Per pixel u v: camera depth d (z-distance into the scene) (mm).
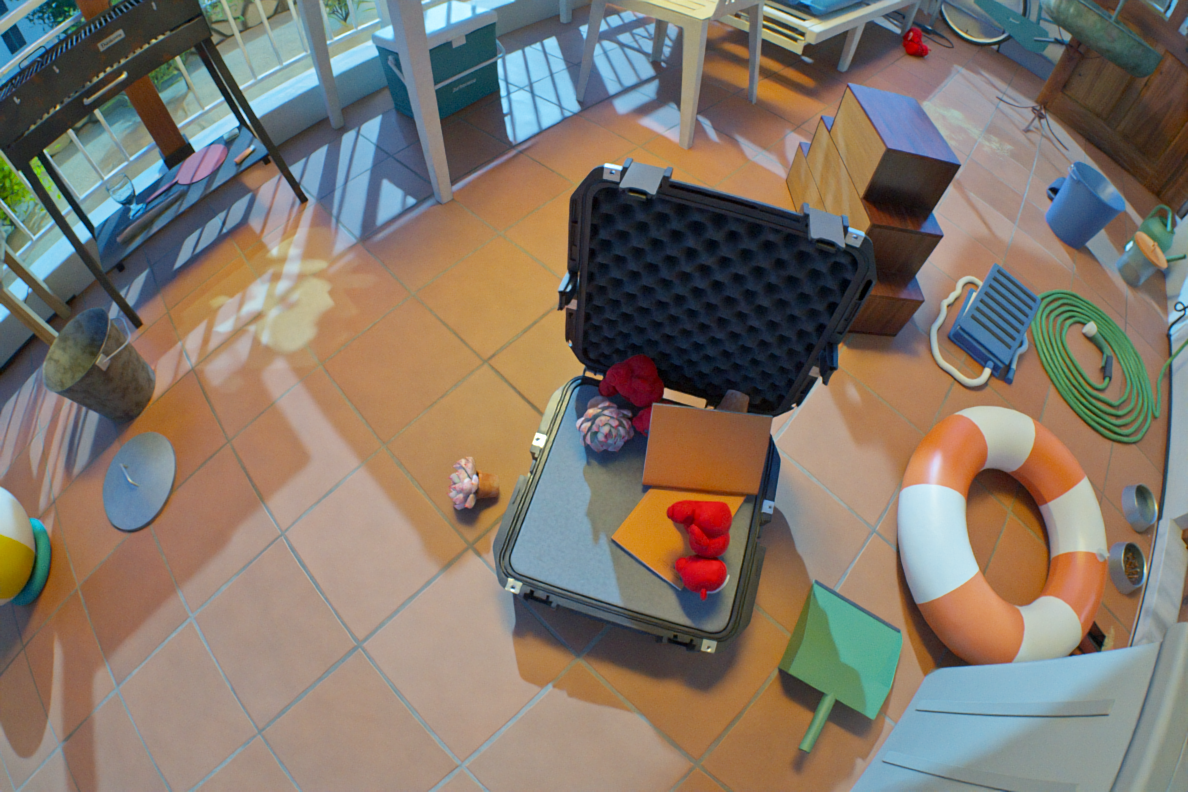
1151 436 1037
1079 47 1673
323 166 1564
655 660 853
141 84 1132
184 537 941
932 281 1306
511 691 825
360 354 1176
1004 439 906
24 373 1164
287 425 1083
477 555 950
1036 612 733
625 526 851
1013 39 2330
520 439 1070
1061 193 1388
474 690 825
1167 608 729
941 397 1114
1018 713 491
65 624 804
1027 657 682
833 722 776
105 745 682
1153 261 1208
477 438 1071
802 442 1062
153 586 879
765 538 961
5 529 719
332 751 752
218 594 885
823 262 656
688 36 1280
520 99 1732
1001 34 2404
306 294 1271
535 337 1196
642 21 2140
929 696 735
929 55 2224
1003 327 1114
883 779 652
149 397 1109
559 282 1278
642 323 866
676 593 805
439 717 797
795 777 730
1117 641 766
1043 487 897
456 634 875
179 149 1382
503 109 1697
